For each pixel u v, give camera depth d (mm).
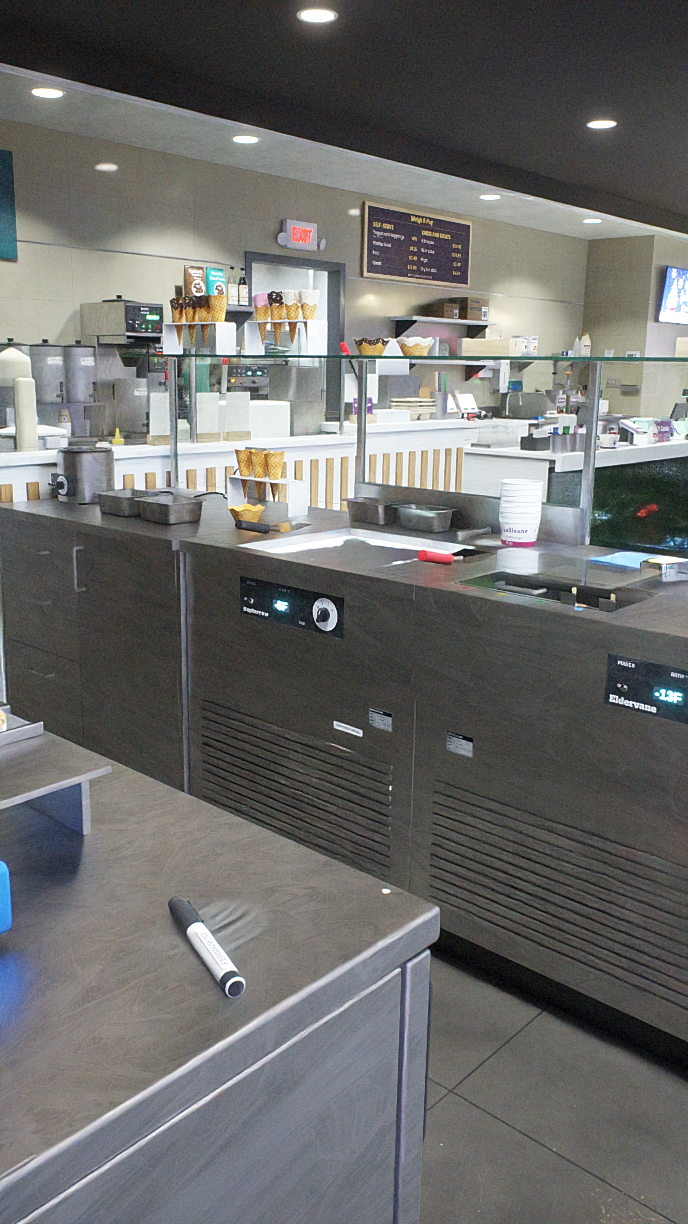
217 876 931
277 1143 766
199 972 783
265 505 3396
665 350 10932
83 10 4603
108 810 1064
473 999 2235
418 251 8721
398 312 8705
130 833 1013
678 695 1825
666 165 7857
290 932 841
